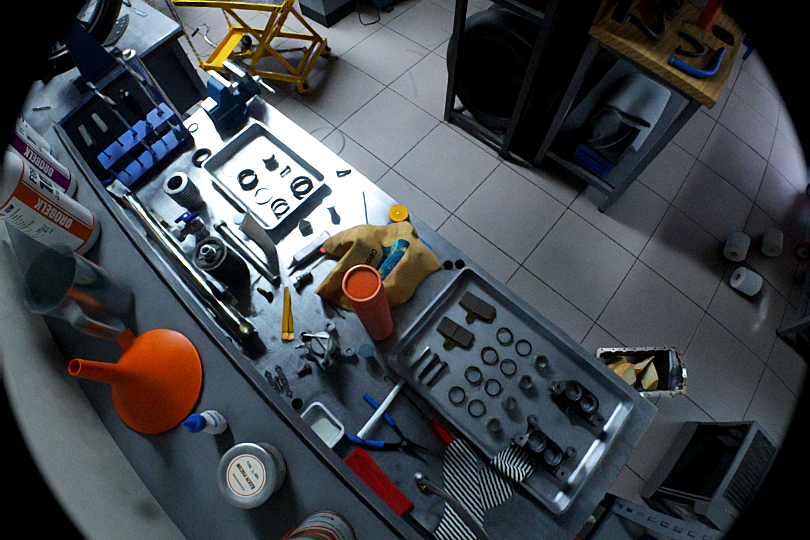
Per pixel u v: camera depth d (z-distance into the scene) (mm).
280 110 2216
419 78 2284
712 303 1726
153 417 414
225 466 377
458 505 538
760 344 1639
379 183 2008
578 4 1619
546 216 1916
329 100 2233
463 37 1654
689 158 2044
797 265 1785
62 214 454
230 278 812
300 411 756
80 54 1040
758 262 1798
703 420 1529
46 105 1128
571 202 1944
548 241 1865
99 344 470
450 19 2498
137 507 363
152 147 991
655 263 1810
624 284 1774
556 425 734
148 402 404
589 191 1966
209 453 421
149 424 418
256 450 382
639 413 736
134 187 964
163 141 978
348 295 511
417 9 2547
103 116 1299
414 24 2483
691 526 484
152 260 494
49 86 1170
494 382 768
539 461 680
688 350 1648
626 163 1829
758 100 2249
